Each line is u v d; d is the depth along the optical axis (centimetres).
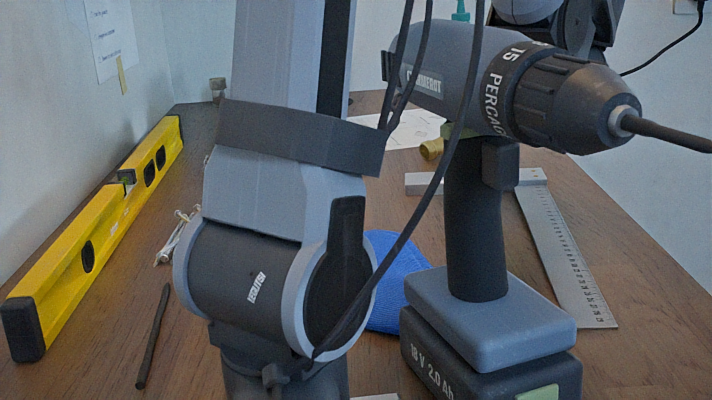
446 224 44.9
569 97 31.3
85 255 67.8
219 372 51.7
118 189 76.8
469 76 31.0
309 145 31.1
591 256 64.9
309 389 33.0
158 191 90.7
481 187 42.3
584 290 58.5
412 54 42.9
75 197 88.2
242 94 33.0
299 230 31.6
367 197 83.3
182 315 60.0
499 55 36.0
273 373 32.4
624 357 49.9
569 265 62.6
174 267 35.3
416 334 47.7
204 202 35.2
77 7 92.9
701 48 137.3
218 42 137.0
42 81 80.9
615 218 72.5
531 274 62.5
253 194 33.0
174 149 104.1
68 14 89.7
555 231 69.2
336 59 32.5
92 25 97.6
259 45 32.2
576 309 55.9
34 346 54.2
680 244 151.6
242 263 32.9
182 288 35.2
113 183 78.8
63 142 85.7
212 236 34.7
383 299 57.6
